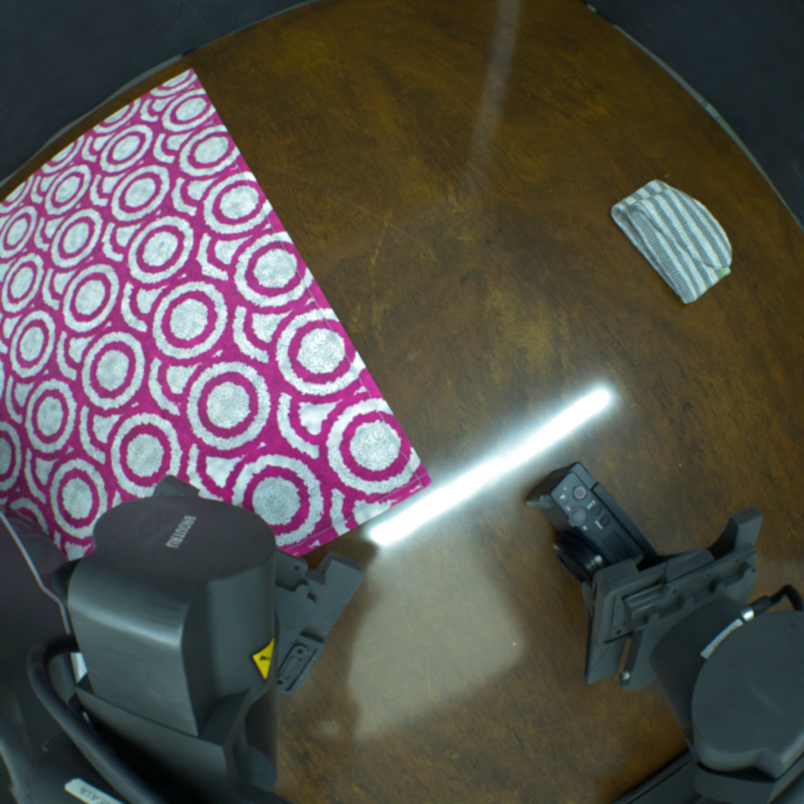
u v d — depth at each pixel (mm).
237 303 398
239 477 370
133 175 429
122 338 393
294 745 328
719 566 201
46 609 253
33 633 220
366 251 410
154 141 438
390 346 394
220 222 414
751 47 321
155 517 144
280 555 236
